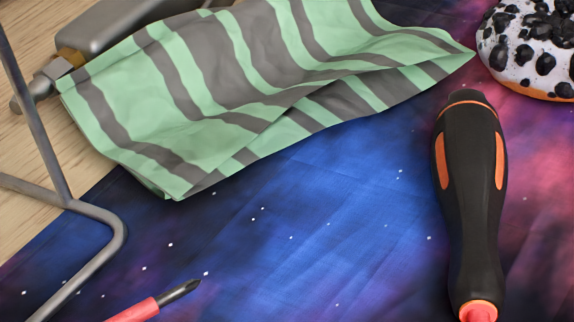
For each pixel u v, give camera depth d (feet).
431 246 1.341
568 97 1.534
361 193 1.439
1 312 1.304
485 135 1.366
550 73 1.532
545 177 1.436
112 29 1.704
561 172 1.442
